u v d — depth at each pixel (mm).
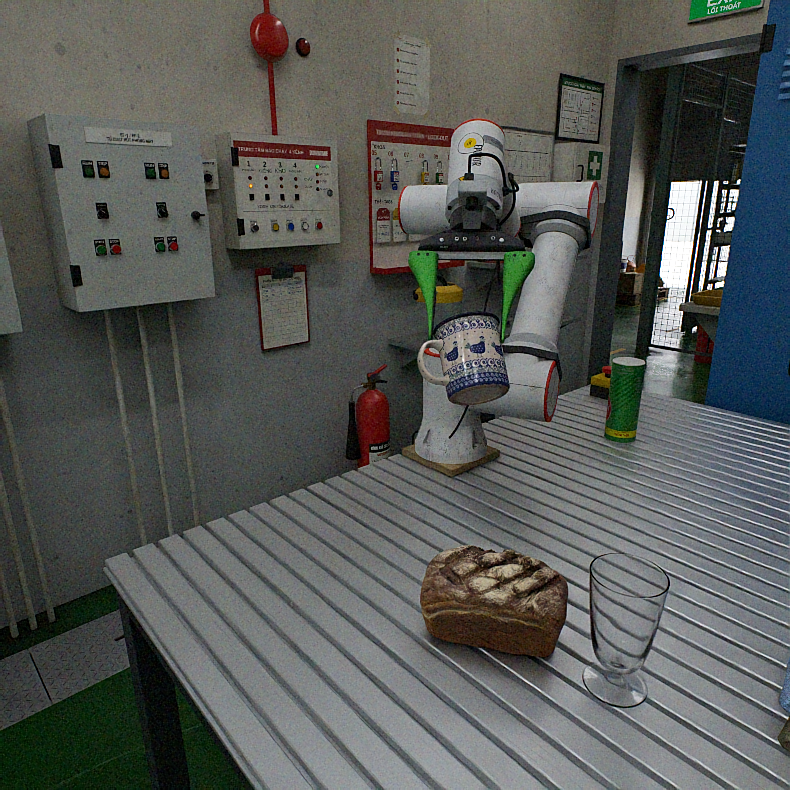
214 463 2324
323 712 615
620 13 3399
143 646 893
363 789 534
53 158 1562
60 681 1715
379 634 726
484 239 782
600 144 3625
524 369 1073
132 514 2145
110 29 1762
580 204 1197
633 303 7785
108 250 1709
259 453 2455
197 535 946
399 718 607
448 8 2599
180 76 1922
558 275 1160
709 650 696
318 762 560
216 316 2192
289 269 2321
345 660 685
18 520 1894
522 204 1248
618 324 6614
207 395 2239
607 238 3754
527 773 548
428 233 987
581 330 3965
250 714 613
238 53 2031
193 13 1906
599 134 3559
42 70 1674
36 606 1991
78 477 1989
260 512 1015
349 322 2620
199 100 1979
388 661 683
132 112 1852
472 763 560
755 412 1605
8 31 1604
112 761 1467
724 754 565
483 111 2886
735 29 3006
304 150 2159
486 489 1090
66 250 1654
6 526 1808
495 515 999
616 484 1107
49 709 1619
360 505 1036
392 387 2890
